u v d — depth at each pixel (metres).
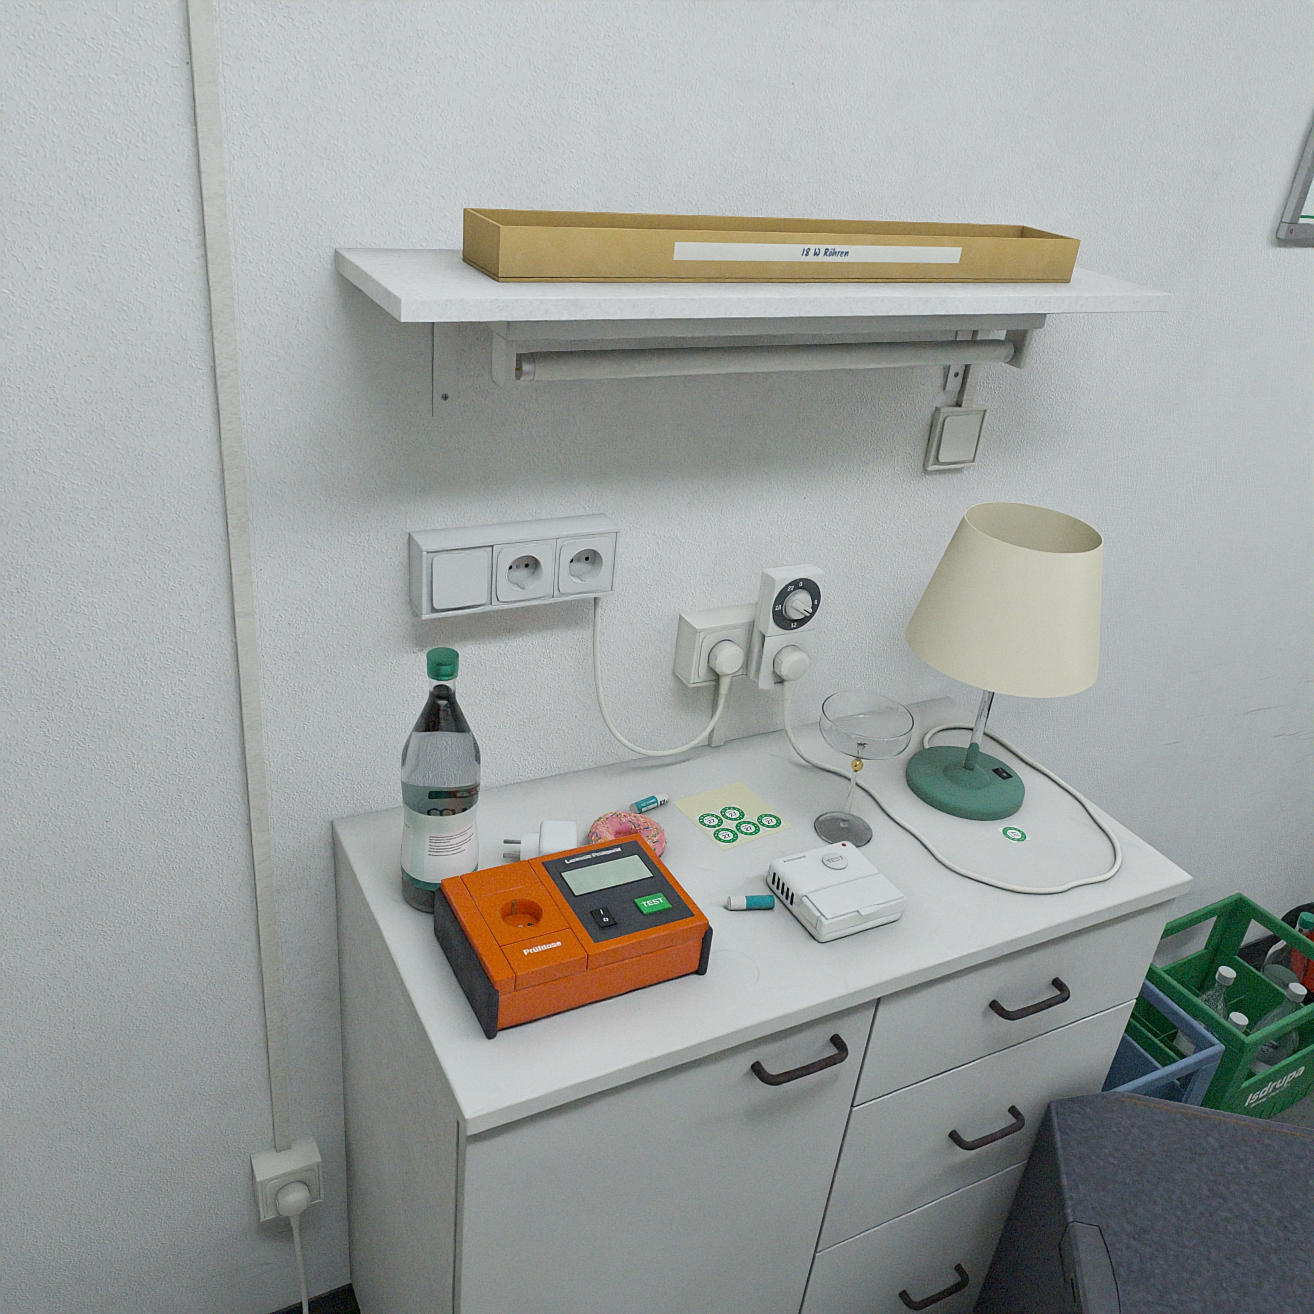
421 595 1.213
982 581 1.325
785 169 1.228
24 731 1.130
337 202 1.041
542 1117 1.059
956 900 1.321
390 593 1.243
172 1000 1.354
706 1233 1.282
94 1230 1.460
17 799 1.158
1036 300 1.204
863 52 1.207
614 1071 1.062
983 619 1.328
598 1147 1.119
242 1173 1.532
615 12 1.076
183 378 1.049
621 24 1.083
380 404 1.144
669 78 1.127
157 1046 1.375
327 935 1.415
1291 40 1.466
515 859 1.308
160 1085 1.403
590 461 1.281
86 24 0.900
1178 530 1.820
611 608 1.386
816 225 1.207
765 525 1.436
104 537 1.081
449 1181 1.091
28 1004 1.270
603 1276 1.227
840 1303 1.514
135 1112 1.405
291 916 1.378
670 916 1.143
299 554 1.176
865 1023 1.235
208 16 0.923
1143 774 2.100
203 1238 1.553
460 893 1.143
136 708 1.172
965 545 1.346
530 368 1.066
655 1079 1.111
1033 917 1.308
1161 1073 1.934
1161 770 2.122
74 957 1.269
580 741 1.458
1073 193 1.419
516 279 0.998
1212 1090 2.095
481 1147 1.039
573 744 1.455
